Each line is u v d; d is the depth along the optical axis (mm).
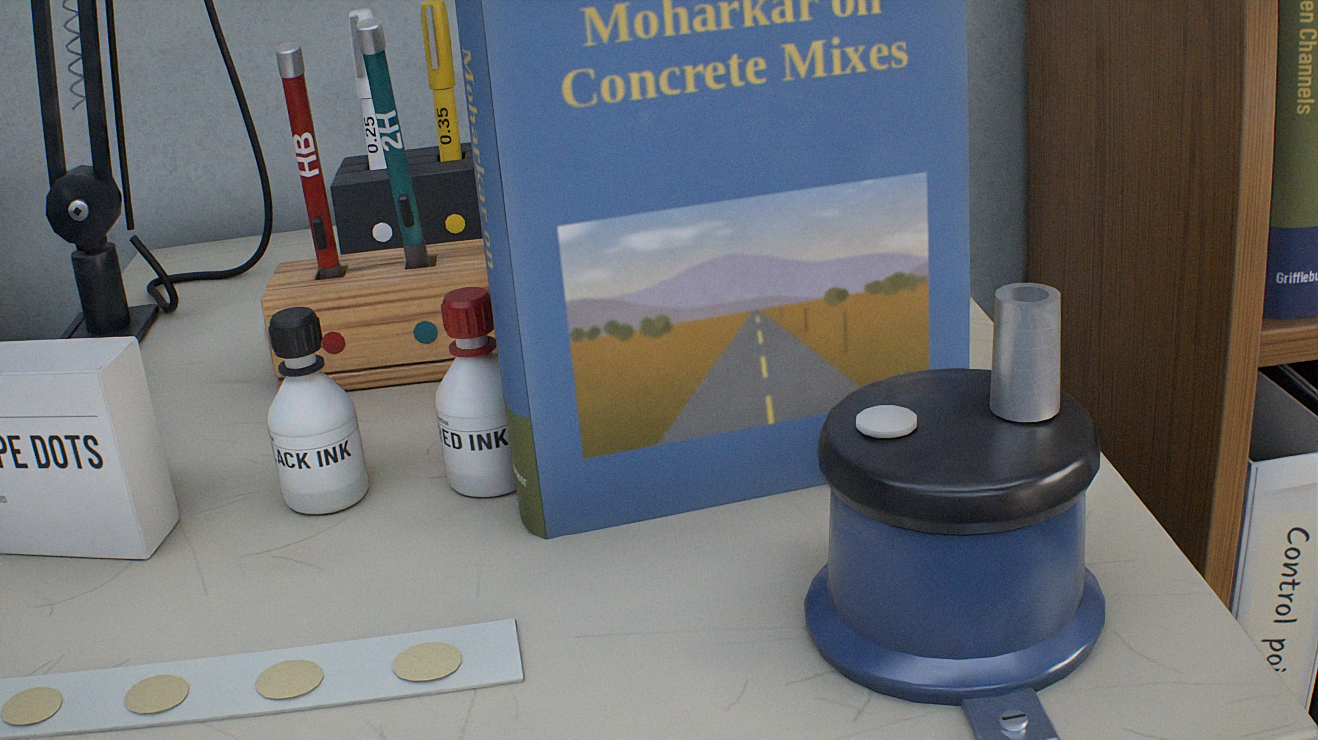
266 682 415
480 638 432
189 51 832
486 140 437
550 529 489
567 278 457
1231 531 673
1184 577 430
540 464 479
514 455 490
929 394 414
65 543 494
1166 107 669
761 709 391
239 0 824
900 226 481
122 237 873
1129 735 361
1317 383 800
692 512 500
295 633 443
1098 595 412
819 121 459
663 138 448
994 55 885
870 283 486
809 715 386
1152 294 718
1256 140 593
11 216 859
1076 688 384
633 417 481
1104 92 749
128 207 705
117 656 434
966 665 383
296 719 400
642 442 486
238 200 873
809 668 407
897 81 461
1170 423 711
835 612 413
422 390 620
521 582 465
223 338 701
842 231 476
